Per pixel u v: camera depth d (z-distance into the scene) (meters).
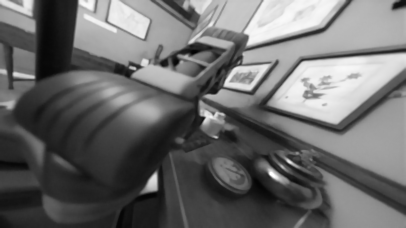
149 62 2.198
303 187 0.180
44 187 0.077
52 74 0.247
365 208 0.193
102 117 0.059
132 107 0.064
